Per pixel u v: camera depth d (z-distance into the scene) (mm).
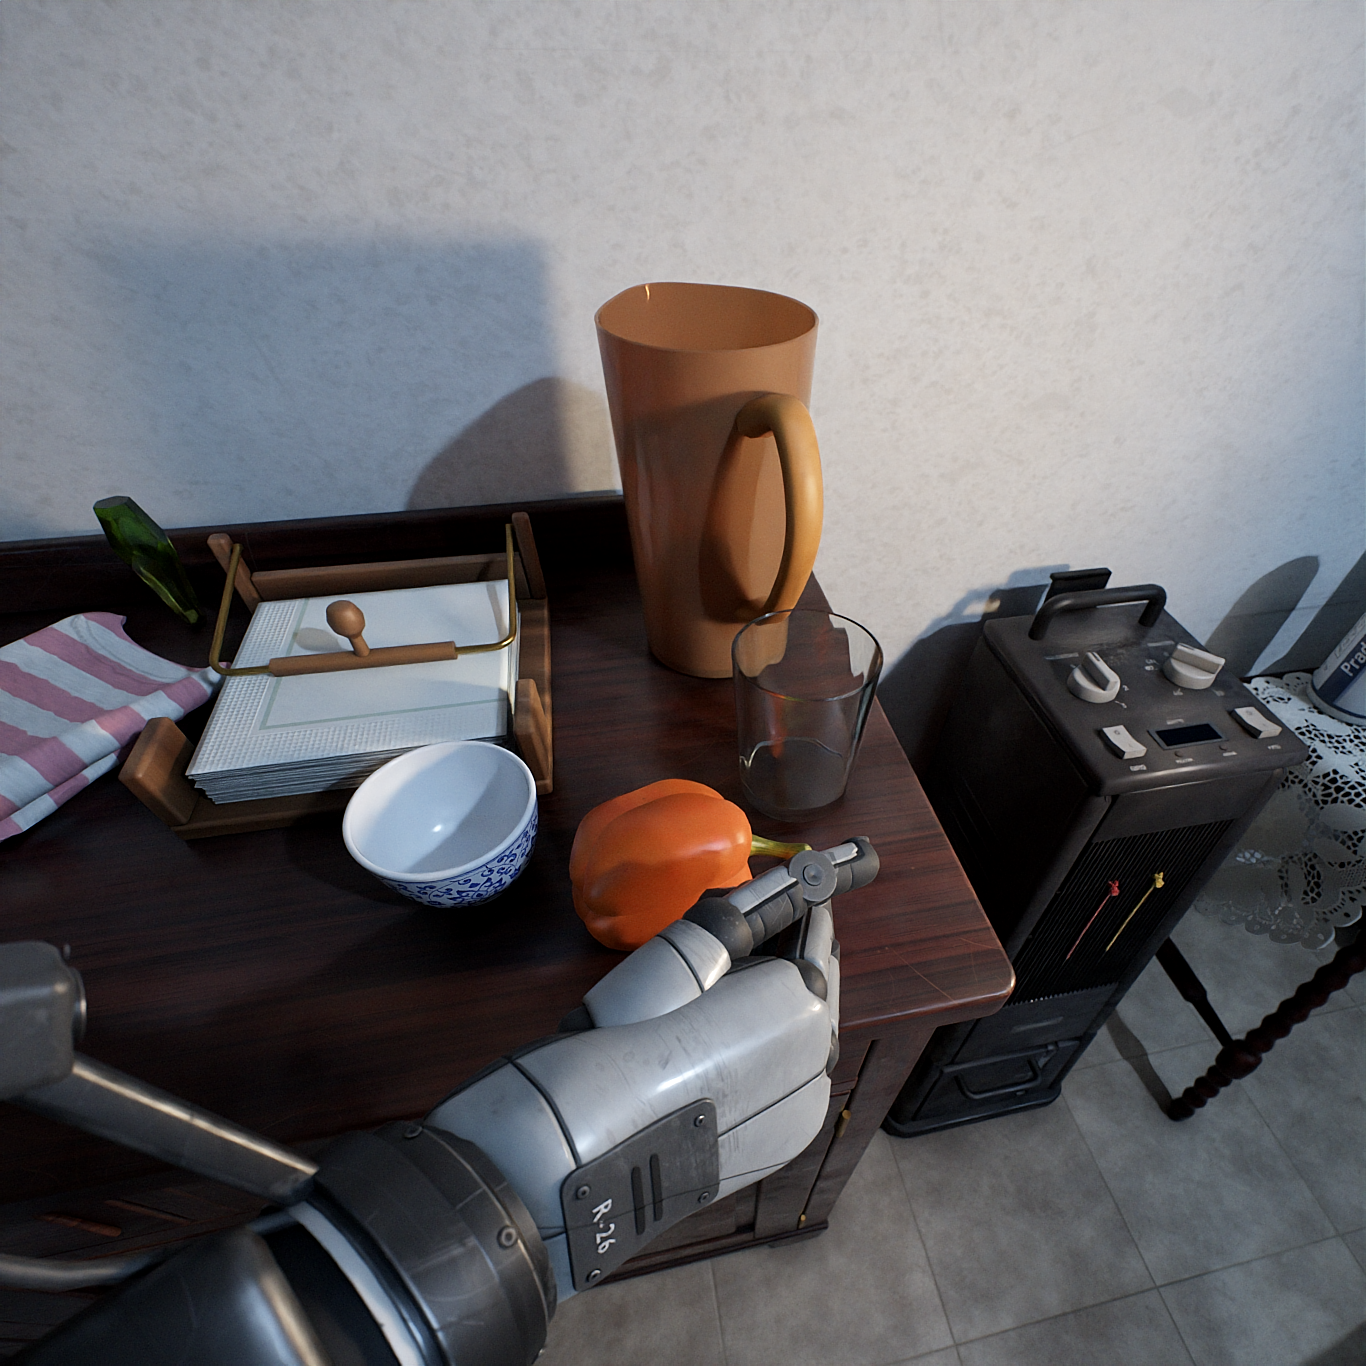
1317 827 1305
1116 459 621
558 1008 311
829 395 527
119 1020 303
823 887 212
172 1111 111
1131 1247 994
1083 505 650
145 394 438
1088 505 651
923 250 468
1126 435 605
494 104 375
